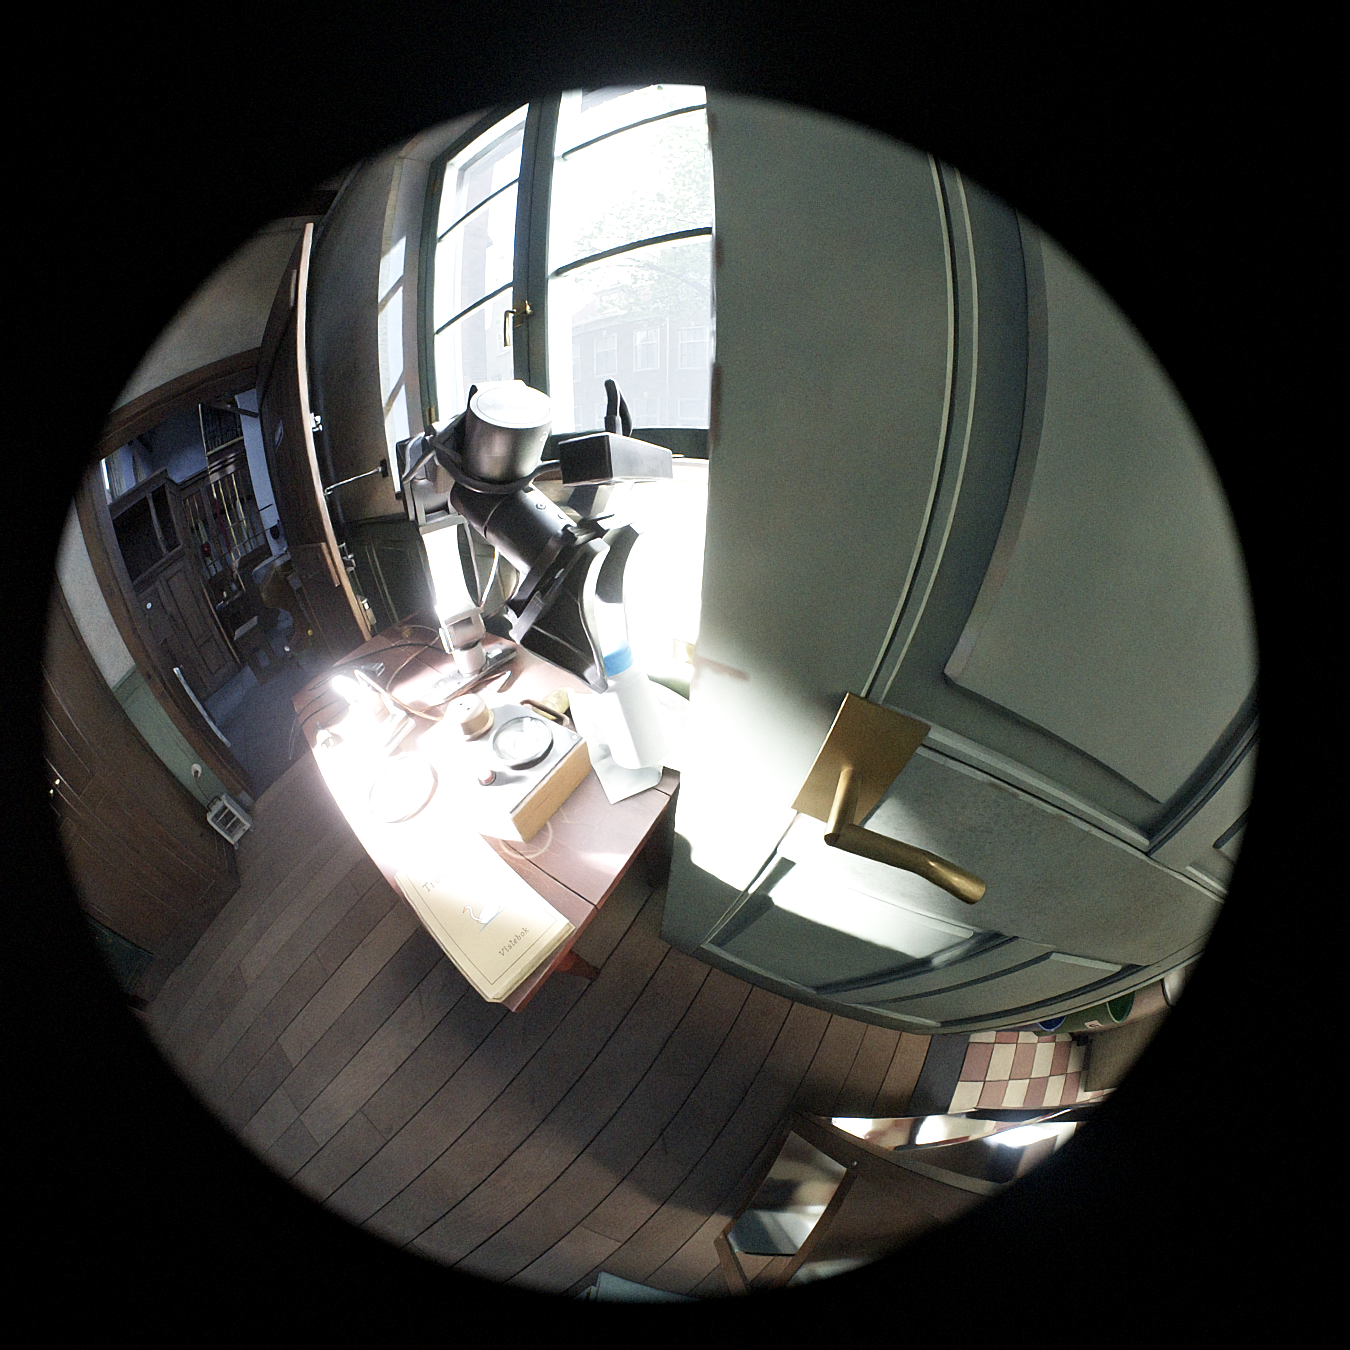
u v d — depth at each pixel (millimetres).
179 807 498
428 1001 657
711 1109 469
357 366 493
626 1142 384
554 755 428
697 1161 324
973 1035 417
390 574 1094
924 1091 334
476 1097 439
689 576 517
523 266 305
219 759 848
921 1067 412
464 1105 405
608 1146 369
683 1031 677
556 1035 652
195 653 1478
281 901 736
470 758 419
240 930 534
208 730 839
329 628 1159
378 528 945
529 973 280
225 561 1920
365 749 511
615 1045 641
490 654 708
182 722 602
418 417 678
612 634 305
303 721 545
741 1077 544
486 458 171
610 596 286
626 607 292
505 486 194
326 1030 429
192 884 415
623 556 265
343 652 1199
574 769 455
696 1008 733
